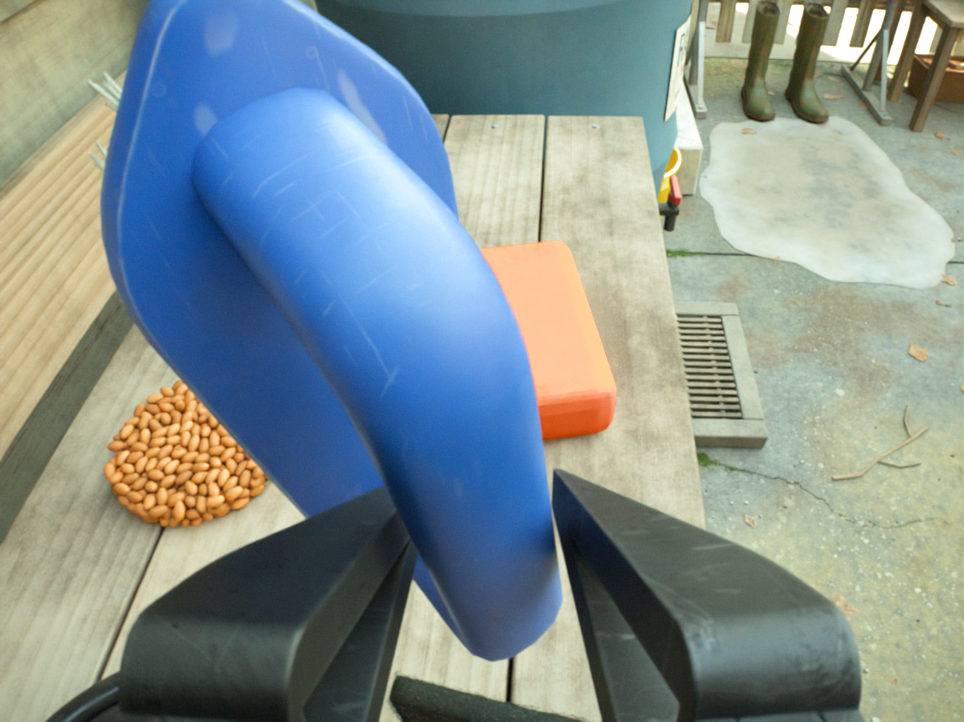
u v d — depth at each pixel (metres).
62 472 0.444
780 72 2.764
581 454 0.434
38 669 0.346
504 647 0.140
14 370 0.461
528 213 0.629
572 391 0.410
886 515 1.284
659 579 0.081
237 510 0.417
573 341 0.437
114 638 0.362
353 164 0.084
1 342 0.448
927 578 1.182
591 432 0.435
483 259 0.087
